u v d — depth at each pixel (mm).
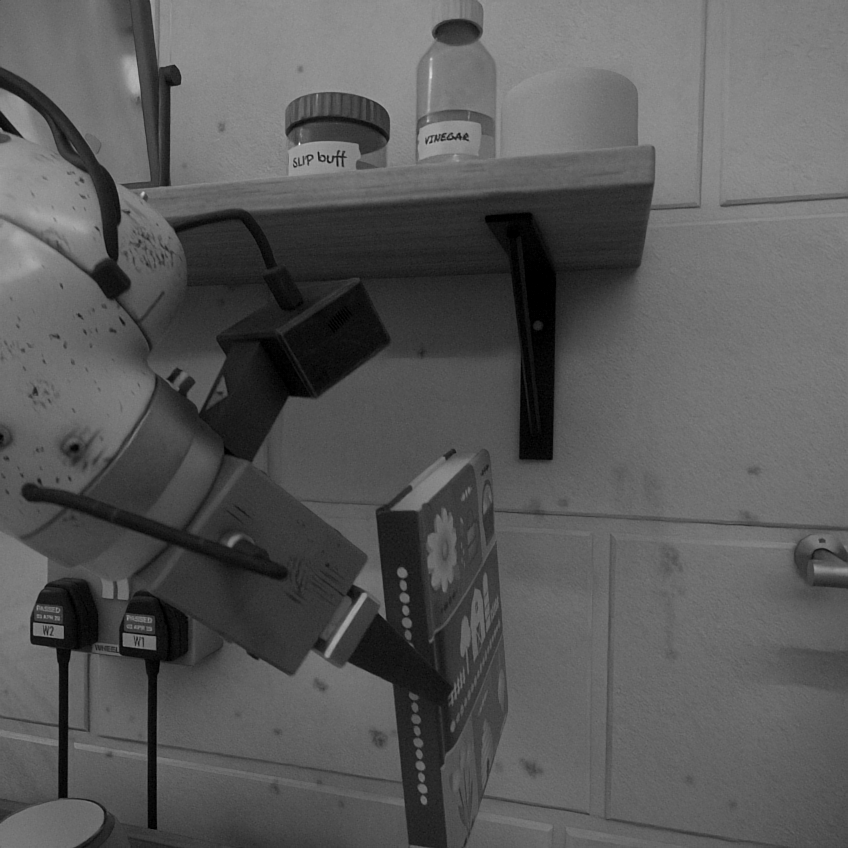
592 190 332
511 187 340
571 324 519
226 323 598
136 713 628
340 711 575
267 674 592
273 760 592
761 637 487
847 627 473
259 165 588
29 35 510
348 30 565
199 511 253
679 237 498
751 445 487
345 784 577
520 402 524
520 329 439
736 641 492
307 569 274
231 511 253
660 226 502
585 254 462
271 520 263
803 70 475
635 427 508
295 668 274
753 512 488
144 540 246
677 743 503
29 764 662
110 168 516
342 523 572
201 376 605
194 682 612
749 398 487
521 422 524
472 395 540
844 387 471
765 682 487
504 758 538
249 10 589
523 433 524
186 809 616
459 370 543
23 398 215
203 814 611
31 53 513
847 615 473
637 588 509
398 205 359
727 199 489
